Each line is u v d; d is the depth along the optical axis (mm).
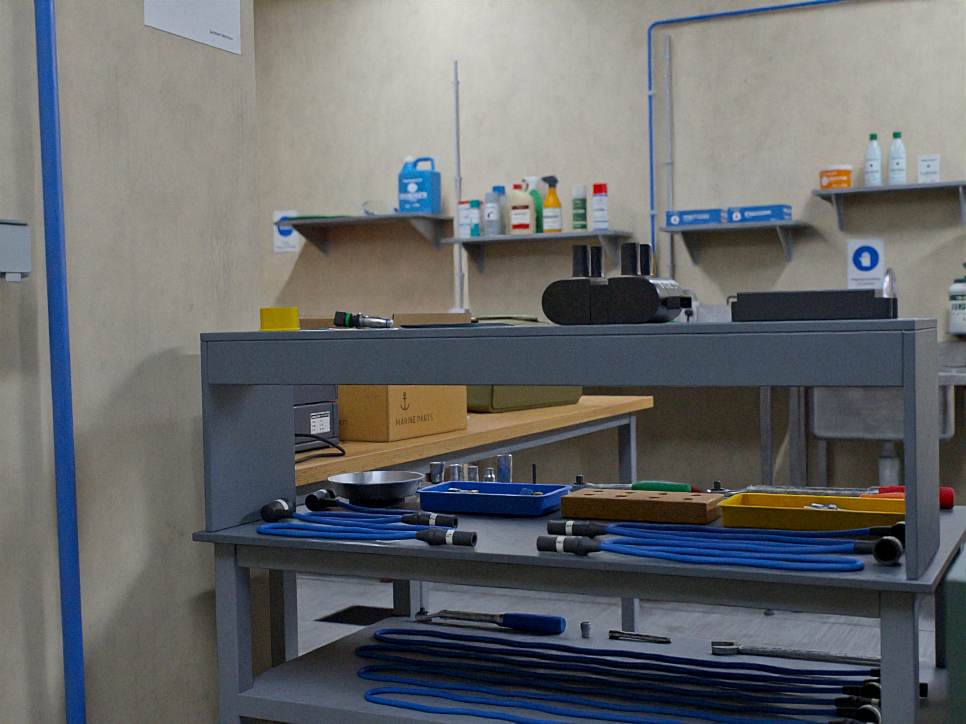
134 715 1666
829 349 1338
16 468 1487
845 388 4701
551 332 1478
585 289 1516
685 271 5506
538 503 1778
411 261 6103
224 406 1733
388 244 6156
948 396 4554
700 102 5448
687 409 5526
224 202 1843
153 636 1700
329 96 6272
